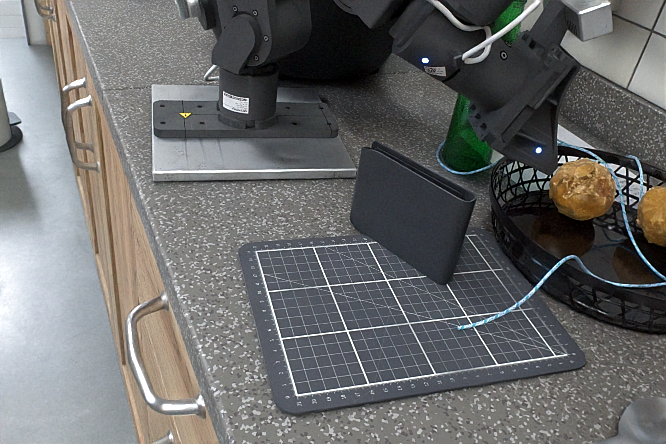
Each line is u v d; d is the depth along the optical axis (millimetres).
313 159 625
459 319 469
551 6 503
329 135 667
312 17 717
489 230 582
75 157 1027
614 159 649
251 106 628
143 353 849
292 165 610
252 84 614
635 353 468
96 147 1039
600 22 463
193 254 496
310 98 749
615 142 770
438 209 471
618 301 512
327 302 465
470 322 468
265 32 562
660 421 413
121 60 799
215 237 518
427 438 380
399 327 453
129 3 993
